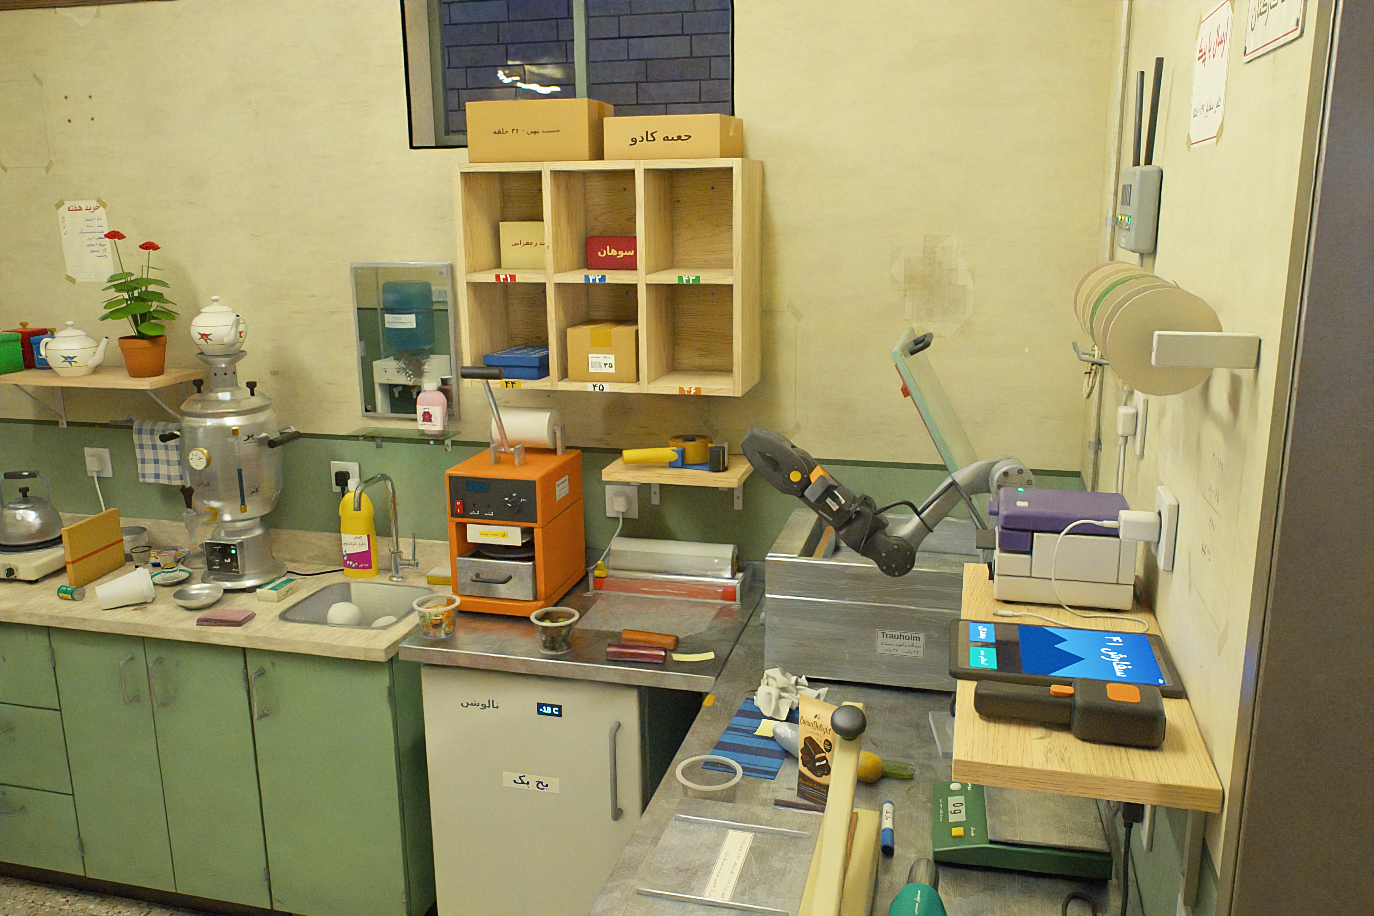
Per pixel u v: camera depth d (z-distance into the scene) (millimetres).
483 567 2504
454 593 2553
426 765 2716
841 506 1700
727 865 1462
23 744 2861
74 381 2871
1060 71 2312
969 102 2371
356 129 2748
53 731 2824
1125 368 1036
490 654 2312
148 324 2848
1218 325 1008
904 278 2487
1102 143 2322
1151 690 1105
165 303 2966
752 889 1411
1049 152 2352
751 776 1815
